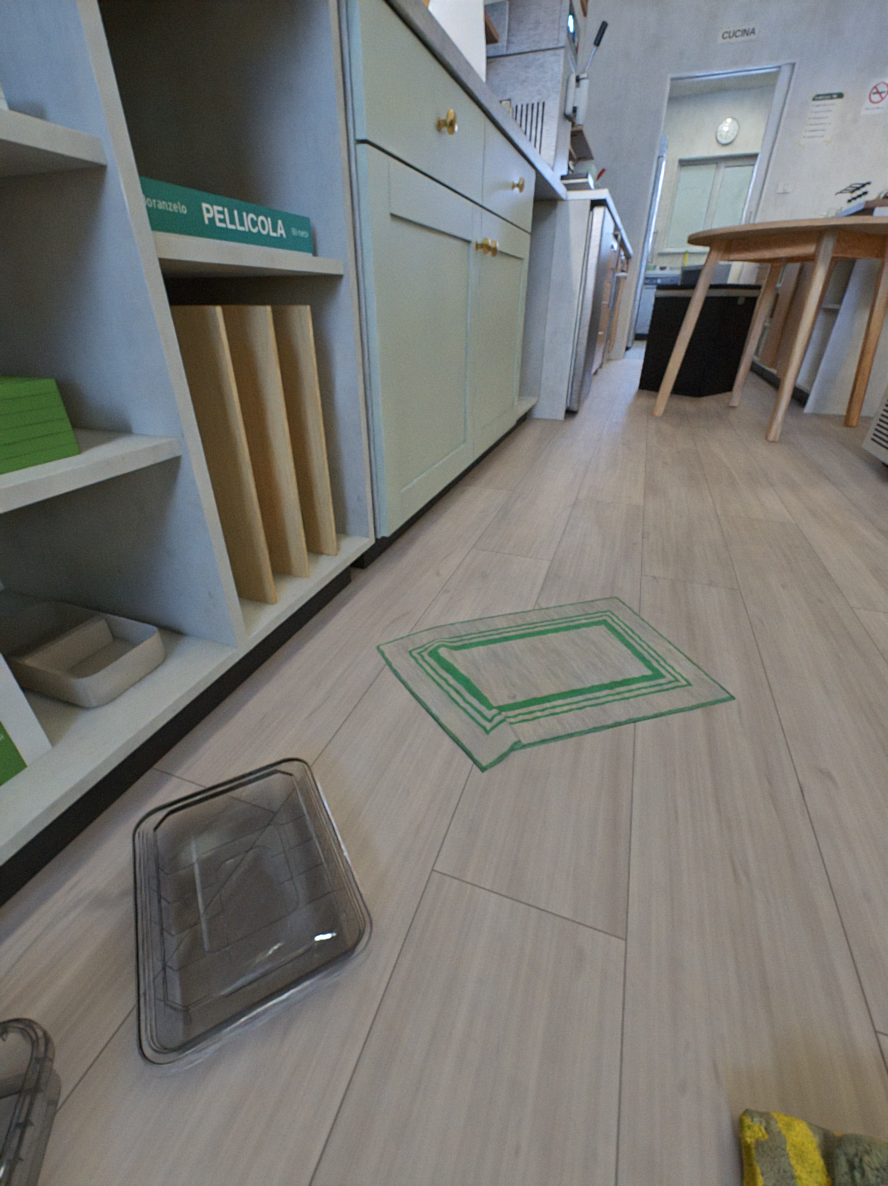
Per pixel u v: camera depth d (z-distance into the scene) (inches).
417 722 27.27
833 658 32.23
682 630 34.96
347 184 27.89
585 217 81.70
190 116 28.54
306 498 33.90
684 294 115.80
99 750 20.07
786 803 22.89
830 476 66.04
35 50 15.44
